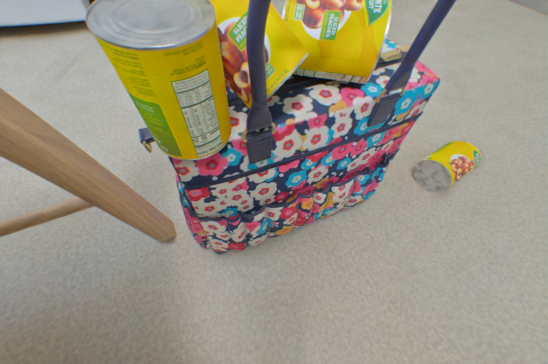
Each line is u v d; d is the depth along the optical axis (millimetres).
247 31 153
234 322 391
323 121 270
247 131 224
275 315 398
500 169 576
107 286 416
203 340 377
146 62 139
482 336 395
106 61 768
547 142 625
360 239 473
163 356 366
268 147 253
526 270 453
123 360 363
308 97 274
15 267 431
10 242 454
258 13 143
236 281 424
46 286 415
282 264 442
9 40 799
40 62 748
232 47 190
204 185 265
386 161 385
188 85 158
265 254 451
